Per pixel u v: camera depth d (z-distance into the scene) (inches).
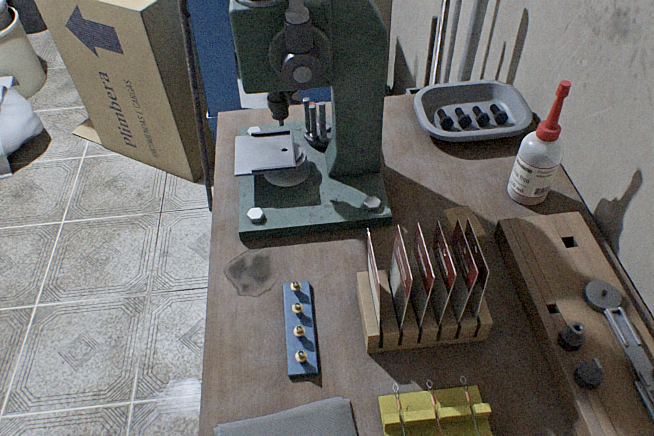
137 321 57.99
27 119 74.80
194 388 52.50
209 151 72.74
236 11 17.92
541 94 27.73
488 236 22.84
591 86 23.02
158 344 55.97
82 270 63.07
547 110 27.25
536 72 28.04
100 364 54.68
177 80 62.00
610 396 16.82
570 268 20.21
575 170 25.07
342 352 19.42
